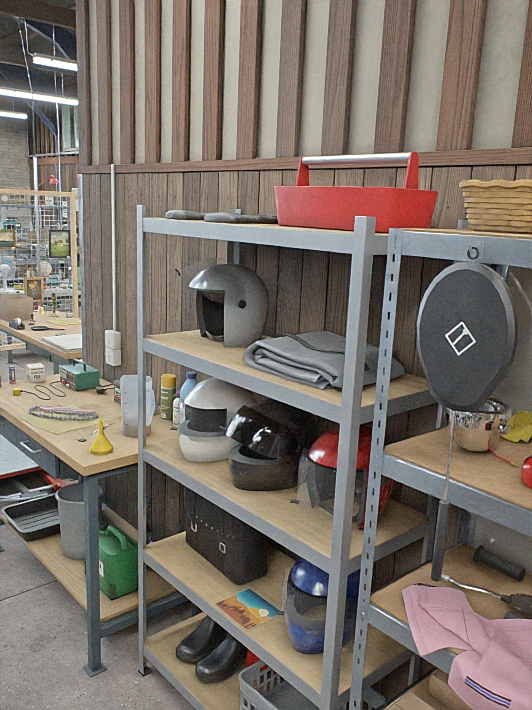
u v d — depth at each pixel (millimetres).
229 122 2452
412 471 1371
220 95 2449
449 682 1363
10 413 2816
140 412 2296
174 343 2159
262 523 1839
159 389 3012
